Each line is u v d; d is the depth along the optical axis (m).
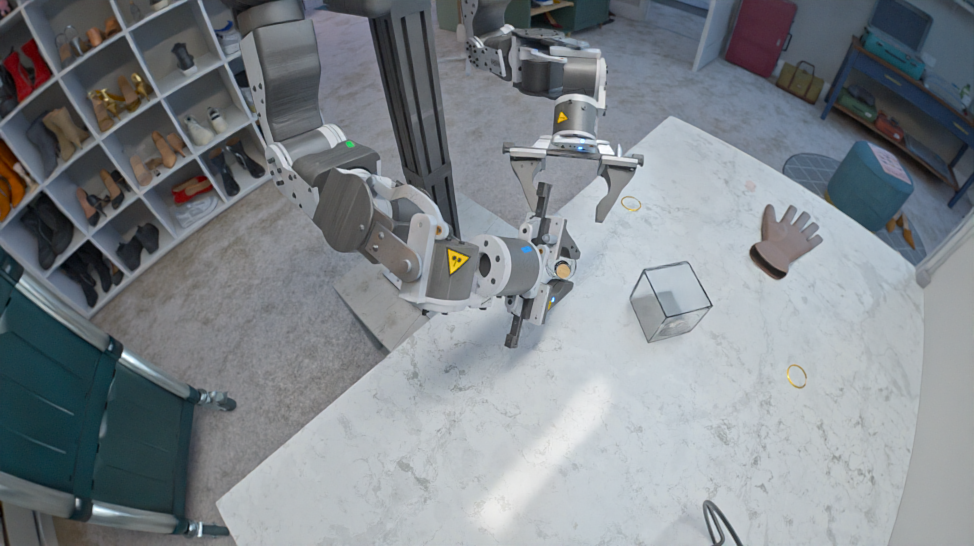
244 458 1.023
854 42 1.788
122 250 1.457
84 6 0.864
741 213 0.648
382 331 0.793
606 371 0.476
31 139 0.856
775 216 0.621
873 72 1.757
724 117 2.204
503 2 0.487
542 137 0.437
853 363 0.443
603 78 0.415
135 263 1.485
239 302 1.408
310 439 0.427
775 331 0.492
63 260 1.122
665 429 0.422
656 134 0.809
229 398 1.079
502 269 0.312
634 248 0.601
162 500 0.700
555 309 0.537
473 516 0.374
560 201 1.694
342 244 0.287
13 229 0.911
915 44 1.539
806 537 0.310
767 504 0.347
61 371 0.503
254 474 0.394
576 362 0.486
